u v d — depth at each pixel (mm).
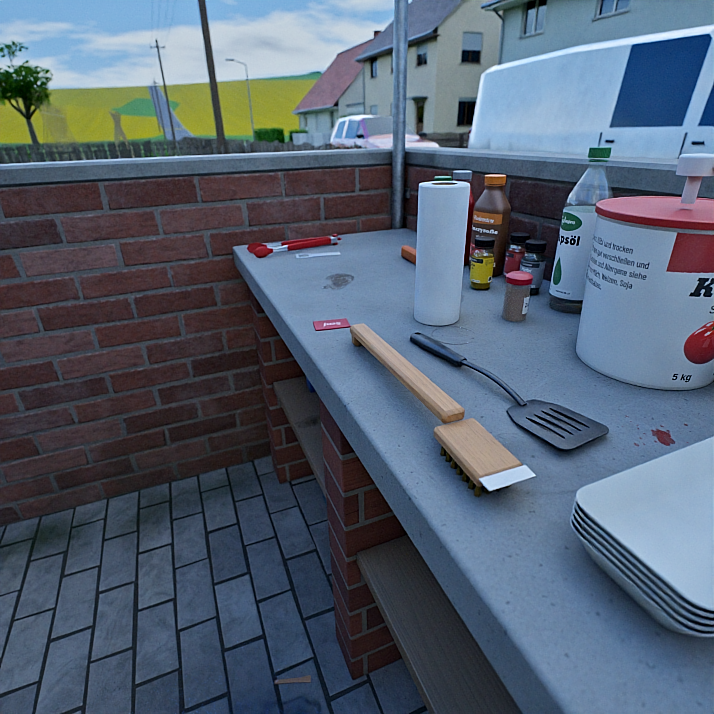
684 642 301
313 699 1032
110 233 1279
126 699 1040
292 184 1411
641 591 307
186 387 1556
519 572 351
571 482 438
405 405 567
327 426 809
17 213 1179
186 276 1404
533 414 534
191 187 1309
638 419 529
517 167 1030
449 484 440
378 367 658
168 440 1613
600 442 492
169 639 1161
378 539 884
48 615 1227
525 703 309
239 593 1274
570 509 408
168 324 1444
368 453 524
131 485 1628
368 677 1072
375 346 640
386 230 1539
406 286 991
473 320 810
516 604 328
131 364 1452
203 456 1695
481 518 401
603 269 586
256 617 1210
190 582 1308
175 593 1280
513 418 529
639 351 575
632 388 591
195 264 1399
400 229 1549
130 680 1076
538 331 760
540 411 539
